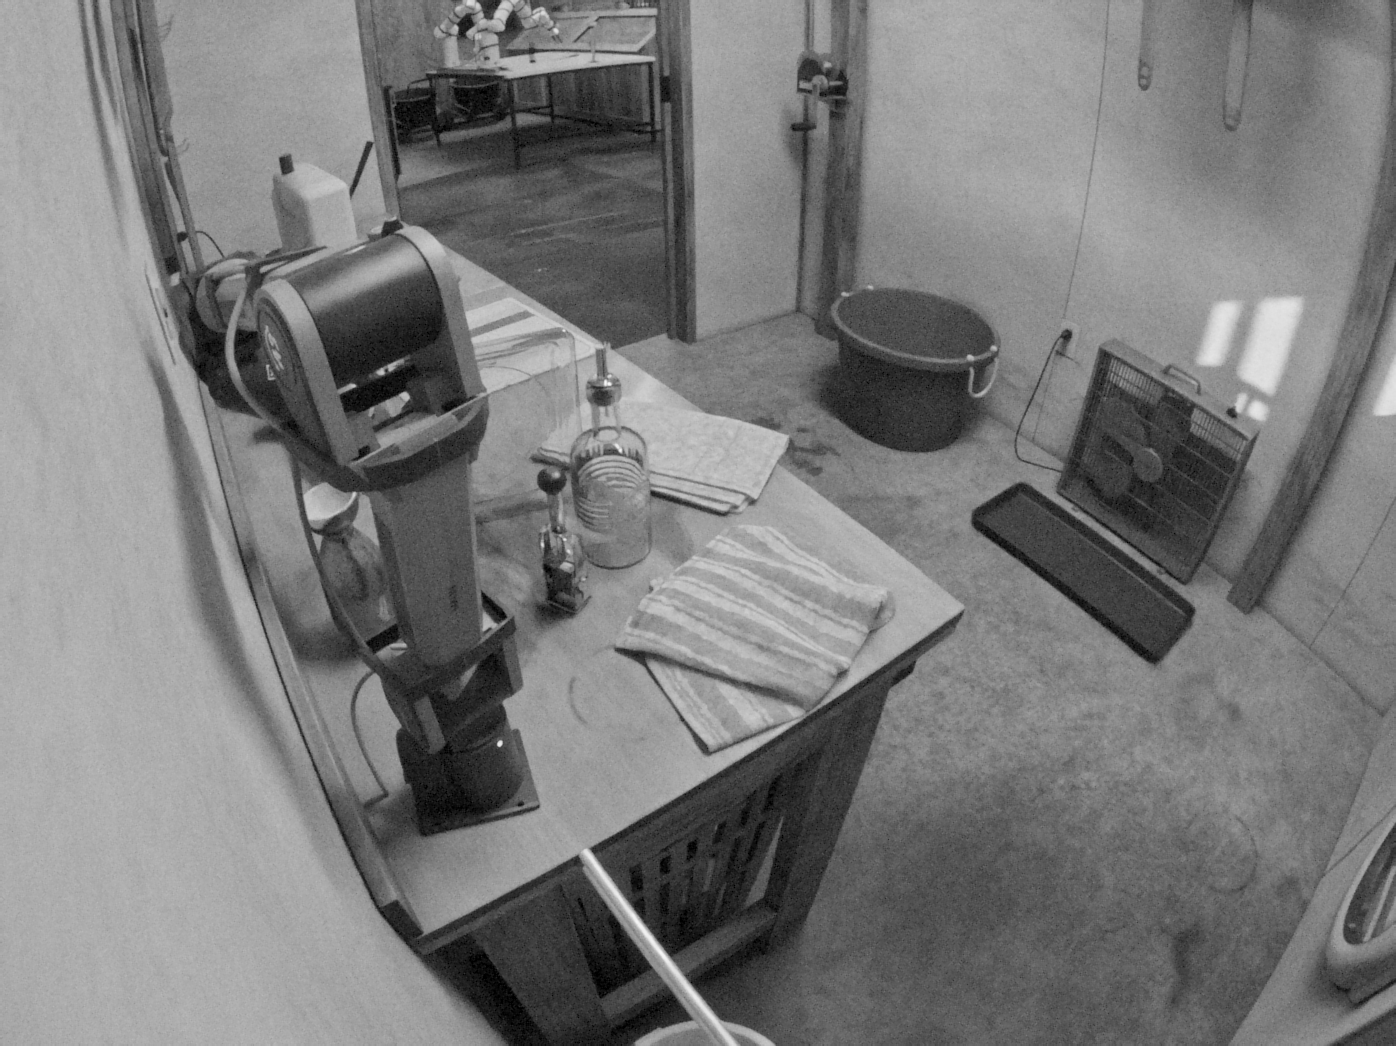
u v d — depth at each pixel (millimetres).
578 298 3256
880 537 2029
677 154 2372
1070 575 1888
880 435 2314
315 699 676
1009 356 2280
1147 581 1841
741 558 775
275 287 287
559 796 607
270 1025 147
